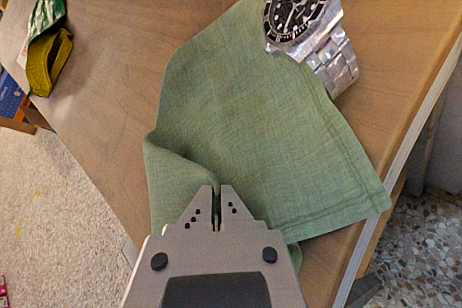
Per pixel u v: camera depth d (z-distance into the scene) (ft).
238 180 0.607
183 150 0.775
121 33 1.240
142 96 1.017
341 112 0.527
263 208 0.539
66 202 6.669
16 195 8.493
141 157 0.927
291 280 0.279
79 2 1.631
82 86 1.365
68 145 1.298
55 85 1.573
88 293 5.203
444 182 2.175
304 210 0.508
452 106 1.211
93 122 1.209
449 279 2.250
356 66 0.438
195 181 0.552
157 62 1.006
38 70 1.546
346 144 0.496
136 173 0.922
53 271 6.156
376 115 0.489
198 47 0.783
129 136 1.007
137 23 1.168
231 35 0.745
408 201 2.480
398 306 2.376
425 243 2.361
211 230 0.389
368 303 2.490
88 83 1.333
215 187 0.501
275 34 0.462
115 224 5.264
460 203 2.306
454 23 0.462
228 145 0.647
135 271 0.285
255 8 0.683
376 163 0.470
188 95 0.776
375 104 0.494
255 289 0.220
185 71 0.781
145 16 1.138
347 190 0.483
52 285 6.022
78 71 1.435
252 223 0.401
